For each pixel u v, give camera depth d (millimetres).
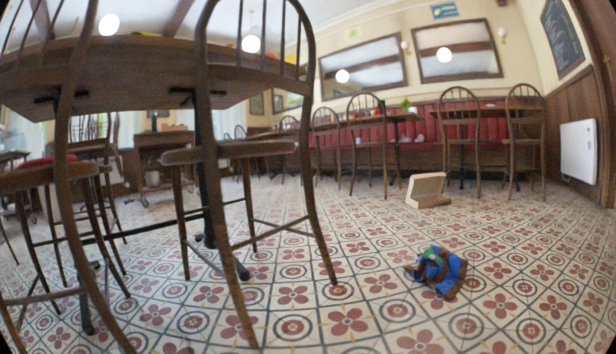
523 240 578
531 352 139
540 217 700
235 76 380
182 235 603
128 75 443
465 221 950
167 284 590
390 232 990
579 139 676
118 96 563
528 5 939
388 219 1178
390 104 3042
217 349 350
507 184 1551
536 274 358
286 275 700
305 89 556
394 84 2917
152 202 2025
